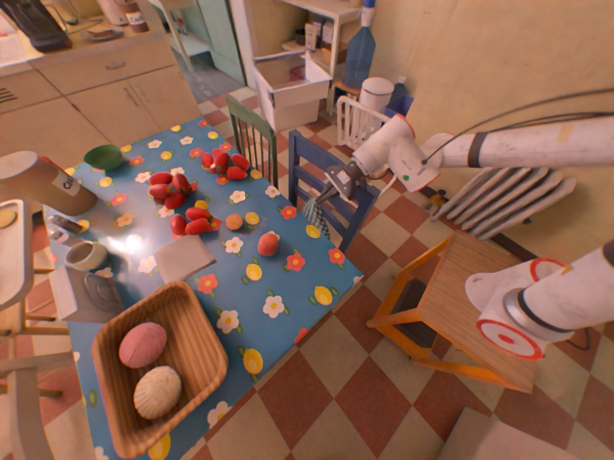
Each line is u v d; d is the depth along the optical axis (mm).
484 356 577
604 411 1025
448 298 661
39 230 1558
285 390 1060
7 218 698
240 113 952
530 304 399
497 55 991
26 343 1163
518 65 959
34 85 1149
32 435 486
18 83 1111
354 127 1210
